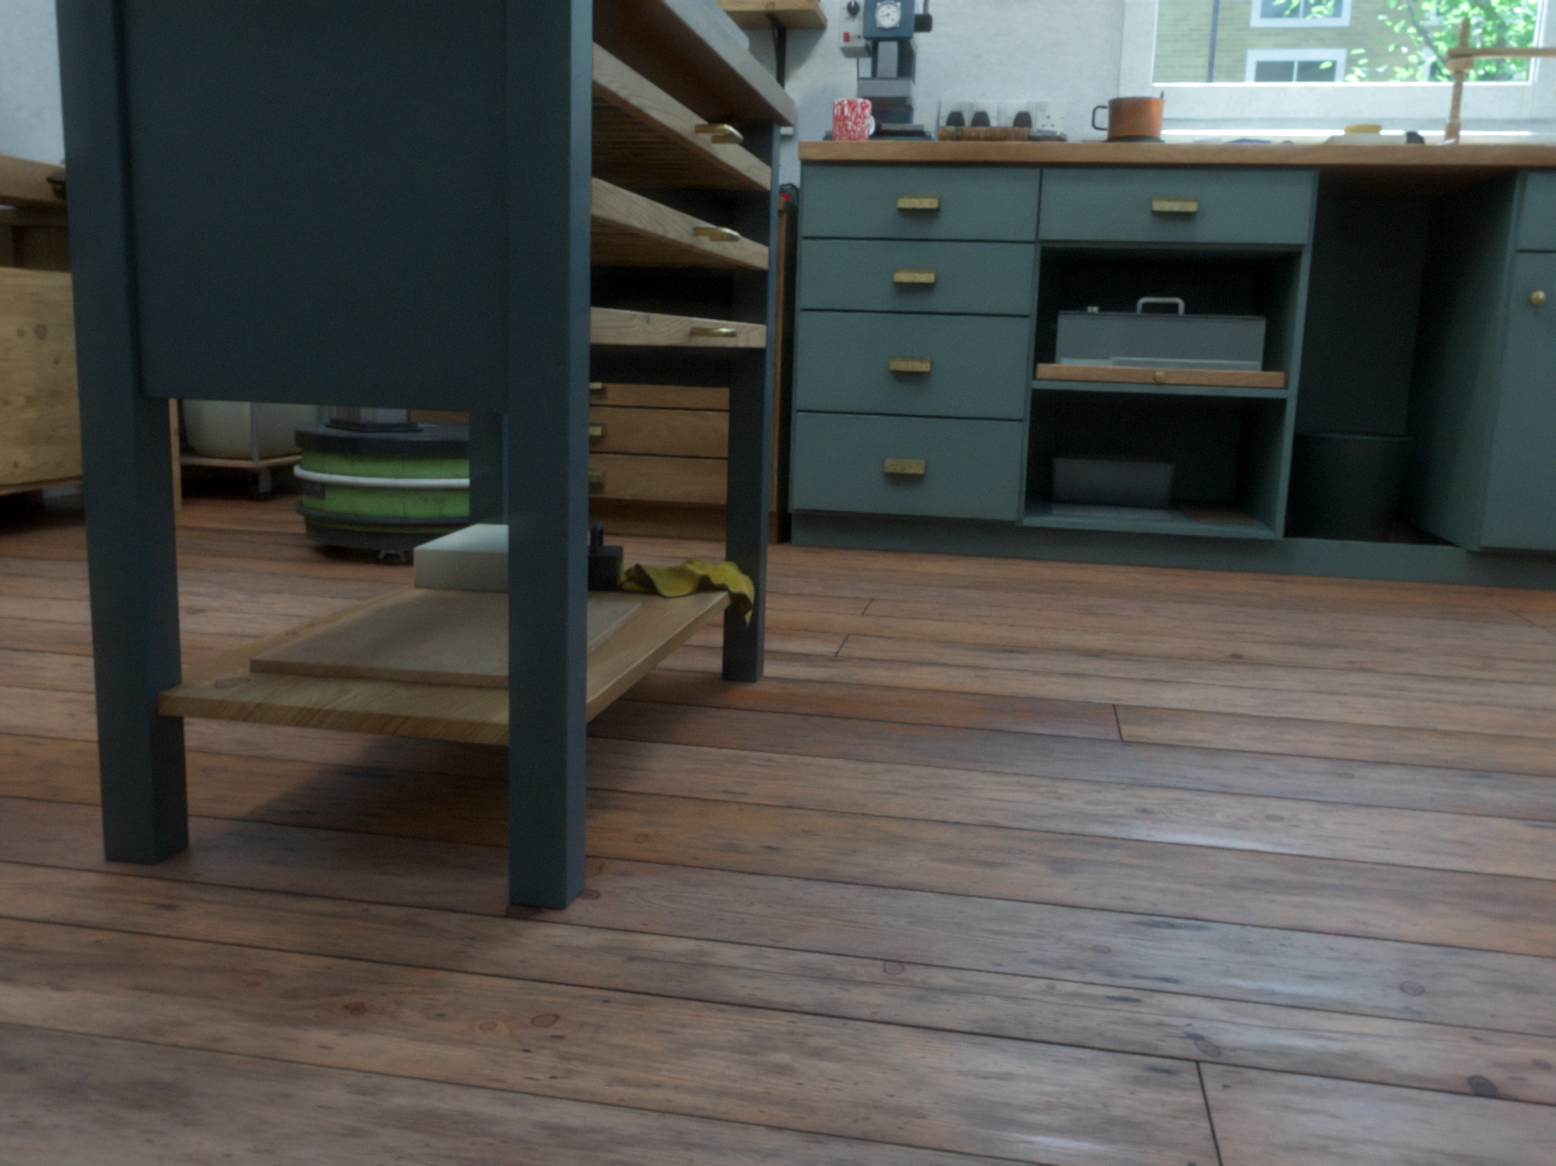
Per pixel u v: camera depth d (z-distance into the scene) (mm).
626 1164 753
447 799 1332
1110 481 3258
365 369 1047
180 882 1112
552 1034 890
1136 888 1168
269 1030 883
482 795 1347
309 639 1293
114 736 1130
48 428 2854
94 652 1120
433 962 986
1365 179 2914
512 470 1028
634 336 1170
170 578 1139
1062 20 3357
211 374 1071
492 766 1438
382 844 1209
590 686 1200
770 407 1800
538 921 1064
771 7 3286
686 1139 778
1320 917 1120
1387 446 2985
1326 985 998
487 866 1167
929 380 2933
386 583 2459
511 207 994
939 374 2927
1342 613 2487
